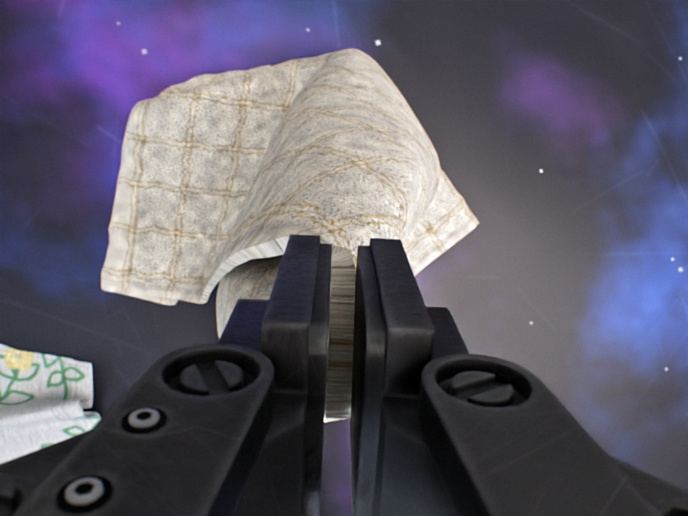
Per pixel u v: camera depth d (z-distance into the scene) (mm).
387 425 59
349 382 93
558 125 477
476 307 485
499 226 480
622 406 513
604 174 487
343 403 93
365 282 79
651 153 490
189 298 433
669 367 515
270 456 56
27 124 425
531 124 474
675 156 494
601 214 491
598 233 492
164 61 433
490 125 470
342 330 95
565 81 474
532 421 50
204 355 61
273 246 131
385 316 65
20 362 441
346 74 331
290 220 139
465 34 459
